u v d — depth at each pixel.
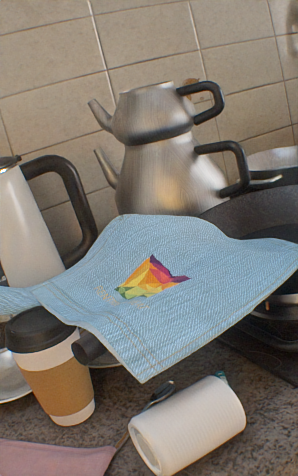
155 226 0.483
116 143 0.859
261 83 0.983
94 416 0.441
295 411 0.384
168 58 0.871
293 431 0.364
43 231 0.632
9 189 0.585
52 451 0.399
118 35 0.816
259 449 0.355
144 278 0.438
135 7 0.818
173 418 0.340
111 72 0.825
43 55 0.762
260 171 0.788
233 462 0.349
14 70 0.745
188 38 0.881
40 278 0.613
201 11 0.882
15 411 0.472
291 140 1.054
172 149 0.673
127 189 0.696
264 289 0.391
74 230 0.855
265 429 0.374
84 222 0.673
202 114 0.674
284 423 0.375
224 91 0.944
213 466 0.351
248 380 0.439
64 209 0.839
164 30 0.855
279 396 0.407
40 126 0.787
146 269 0.442
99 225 0.877
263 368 0.448
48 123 0.793
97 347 0.347
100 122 0.728
